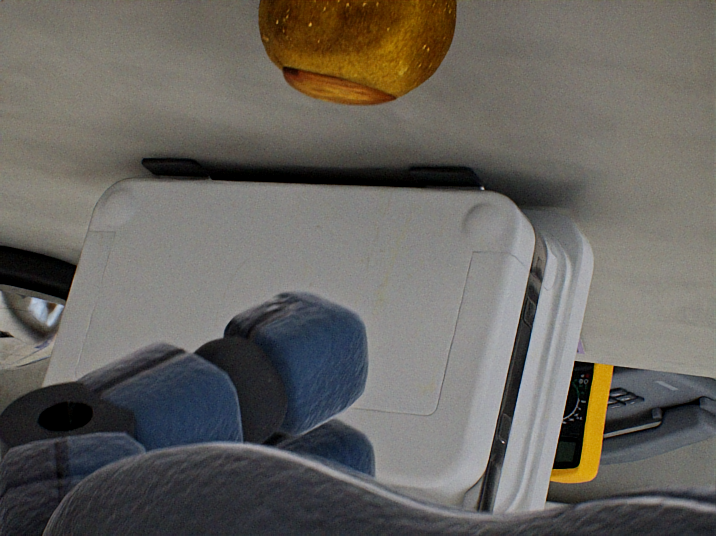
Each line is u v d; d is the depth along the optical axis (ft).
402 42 1.241
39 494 0.695
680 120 1.618
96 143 2.050
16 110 1.965
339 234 1.935
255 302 1.948
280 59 1.274
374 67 1.248
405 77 1.264
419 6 1.241
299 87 1.284
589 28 1.429
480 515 0.543
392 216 1.916
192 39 1.623
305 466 0.561
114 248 2.055
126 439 0.727
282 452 0.568
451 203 1.892
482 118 1.712
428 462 1.792
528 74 1.564
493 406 1.821
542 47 1.490
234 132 1.907
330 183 2.053
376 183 2.018
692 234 2.008
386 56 1.242
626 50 1.464
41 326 2.783
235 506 0.549
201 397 0.762
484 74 1.584
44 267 2.767
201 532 0.549
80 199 2.352
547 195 1.948
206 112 1.849
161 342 0.796
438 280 1.864
